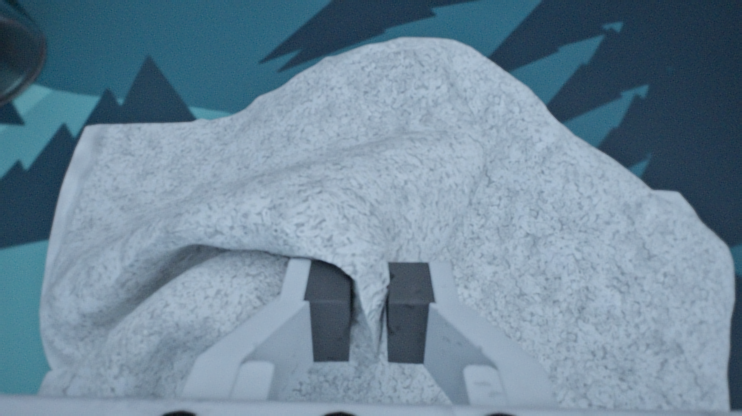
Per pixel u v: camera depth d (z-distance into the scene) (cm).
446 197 13.0
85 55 23.4
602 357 15.9
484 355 8.1
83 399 6.4
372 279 9.7
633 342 15.7
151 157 20.0
